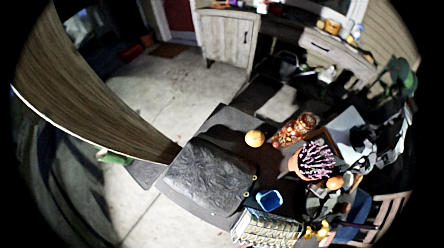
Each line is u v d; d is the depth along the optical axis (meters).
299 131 0.299
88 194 0.682
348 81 1.010
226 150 0.433
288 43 1.194
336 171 0.356
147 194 0.803
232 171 0.372
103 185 0.790
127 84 1.561
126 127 0.266
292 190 0.351
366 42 0.497
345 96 0.789
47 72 0.050
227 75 1.502
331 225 0.209
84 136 0.159
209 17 0.890
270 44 1.349
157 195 0.807
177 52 1.898
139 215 0.677
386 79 0.516
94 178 0.814
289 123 0.334
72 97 0.115
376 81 0.615
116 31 2.870
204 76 1.511
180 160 0.399
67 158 0.884
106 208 0.645
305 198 0.272
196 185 0.349
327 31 0.614
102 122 0.195
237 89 1.370
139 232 0.565
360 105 1.074
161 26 1.927
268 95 1.310
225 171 0.374
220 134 0.493
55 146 0.957
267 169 0.408
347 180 0.275
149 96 1.386
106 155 0.642
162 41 2.295
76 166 0.849
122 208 0.688
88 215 0.504
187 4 1.408
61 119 0.101
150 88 1.461
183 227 0.653
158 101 1.333
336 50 0.548
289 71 1.048
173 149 0.553
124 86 1.544
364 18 0.307
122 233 0.508
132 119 0.275
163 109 1.269
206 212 0.332
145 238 0.534
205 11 0.831
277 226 0.216
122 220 0.608
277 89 1.355
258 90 1.353
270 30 0.752
